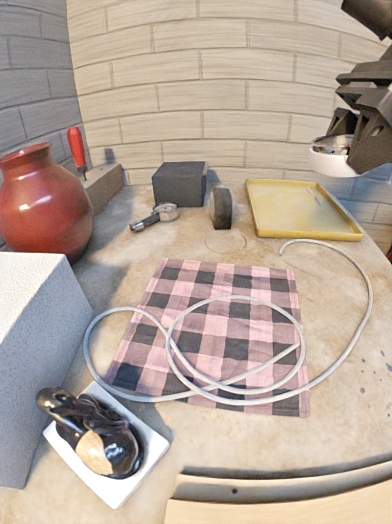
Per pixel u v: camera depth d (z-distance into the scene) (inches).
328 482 4.58
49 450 5.87
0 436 4.45
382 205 23.43
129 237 16.44
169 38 15.89
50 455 5.73
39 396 4.84
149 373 8.44
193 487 5.01
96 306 11.36
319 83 16.85
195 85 18.62
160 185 18.71
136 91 19.29
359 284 11.67
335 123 7.56
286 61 16.14
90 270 13.67
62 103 17.59
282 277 12.43
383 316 9.76
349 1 3.66
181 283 12.37
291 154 21.74
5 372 5.27
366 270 12.54
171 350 9.26
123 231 17.17
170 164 20.91
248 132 20.95
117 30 15.37
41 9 10.55
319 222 17.01
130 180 25.55
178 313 10.72
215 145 22.18
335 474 4.73
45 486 4.79
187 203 19.54
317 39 14.20
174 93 19.25
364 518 2.93
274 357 8.56
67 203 11.34
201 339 9.64
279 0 12.41
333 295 11.20
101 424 5.18
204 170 18.89
